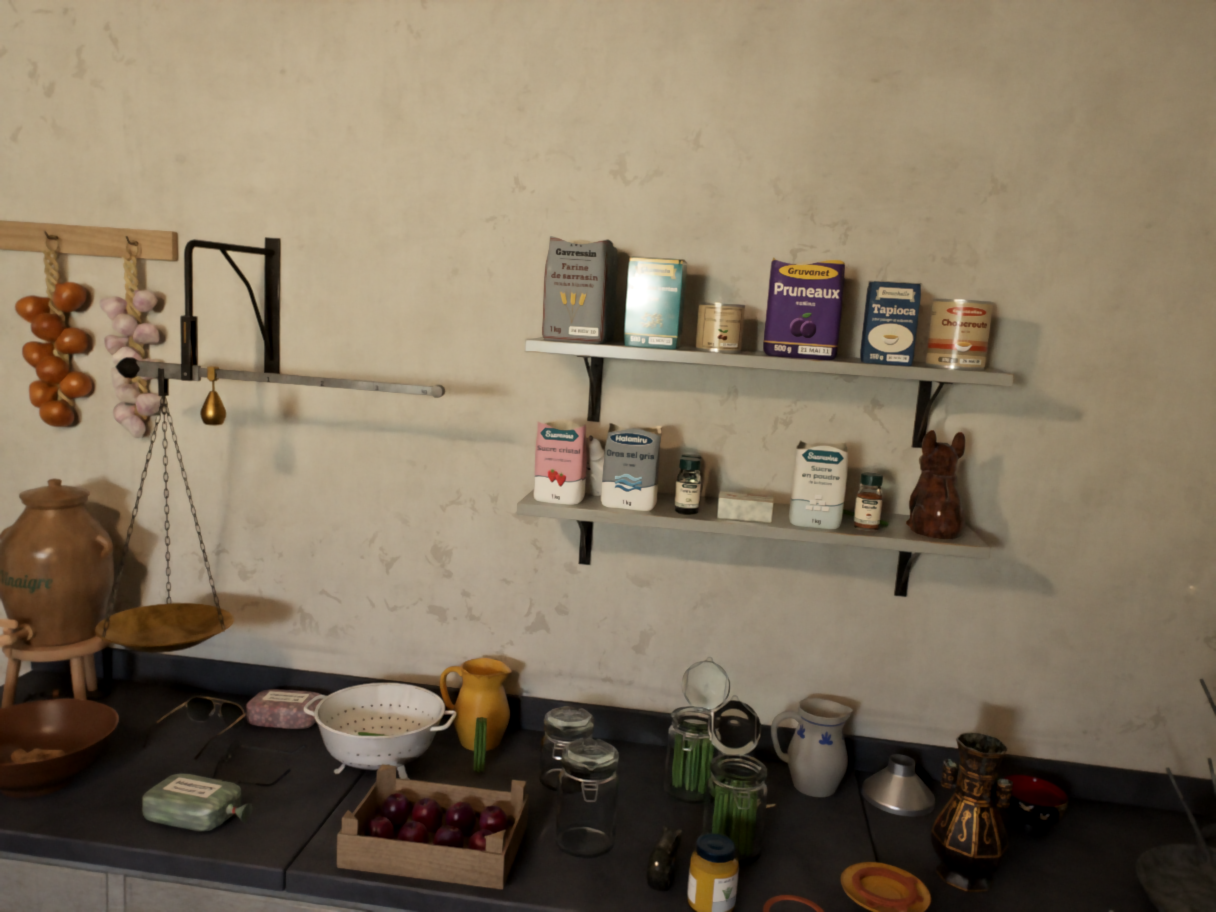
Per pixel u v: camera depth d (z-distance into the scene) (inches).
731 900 57.46
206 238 78.48
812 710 74.61
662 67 71.53
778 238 72.28
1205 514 71.17
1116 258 69.29
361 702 75.74
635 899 58.74
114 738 74.66
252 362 79.60
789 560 75.98
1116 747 74.73
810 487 66.92
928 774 76.40
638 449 68.57
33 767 63.09
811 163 71.13
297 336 78.71
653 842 65.03
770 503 67.57
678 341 67.62
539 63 72.70
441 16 73.16
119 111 77.82
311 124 75.83
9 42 78.19
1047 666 74.49
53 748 70.47
